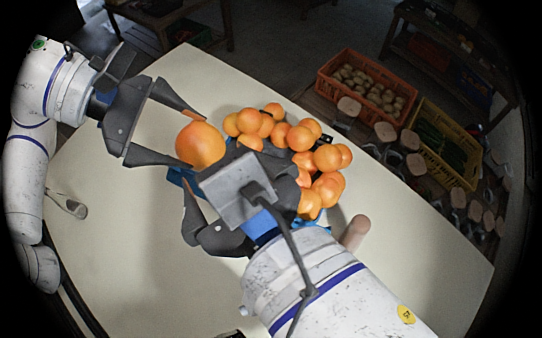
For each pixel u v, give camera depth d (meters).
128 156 0.270
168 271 0.656
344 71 1.319
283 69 2.210
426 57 2.094
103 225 0.705
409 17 1.687
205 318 0.598
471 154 1.144
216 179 0.149
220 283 0.650
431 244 0.694
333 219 0.741
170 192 0.770
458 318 0.551
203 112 0.915
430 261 0.667
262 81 2.132
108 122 0.253
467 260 0.653
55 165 0.804
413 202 0.764
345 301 0.135
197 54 1.080
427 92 2.186
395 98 1.347
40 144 0.229
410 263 0.669
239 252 0.231
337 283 0.146
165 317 0.588
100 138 0.865
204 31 1.964
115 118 0.260
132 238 0.694
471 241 0.955
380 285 0.151
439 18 1.802
